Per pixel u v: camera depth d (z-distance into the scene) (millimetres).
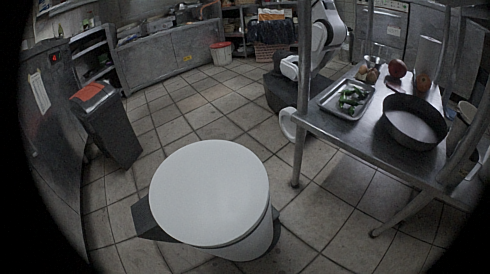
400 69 569
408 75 640
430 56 454
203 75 1904
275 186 695
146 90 1700
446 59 906
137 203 241
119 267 213
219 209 238
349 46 1851
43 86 331
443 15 782
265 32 1826
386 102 436
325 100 516
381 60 717
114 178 665
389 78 627
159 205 233
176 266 332
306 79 420
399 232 346
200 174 302
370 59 757
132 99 1535
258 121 1123
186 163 327
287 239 466
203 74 1931
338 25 742
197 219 218
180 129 1088
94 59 1458
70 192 300
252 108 1260
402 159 280
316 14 783
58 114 455
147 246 377
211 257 398
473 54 602
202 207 239
